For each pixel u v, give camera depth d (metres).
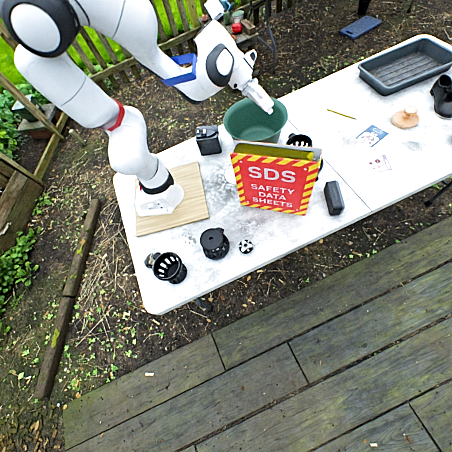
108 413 1.369
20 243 1.885
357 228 1.594
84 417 1.381
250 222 0.930
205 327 1.481
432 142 0.945
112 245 1.883
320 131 1.072
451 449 1.065
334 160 0.989
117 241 1.889
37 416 1.427
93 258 1.861
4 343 1.671
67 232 2.021
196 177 1.063
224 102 2.419
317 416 1.198
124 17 0.477
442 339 1.247
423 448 1.083
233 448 1.201
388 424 1.139
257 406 1.259
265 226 0.911
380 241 1.531
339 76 1.211
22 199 2.107
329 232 0.872
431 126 0.979
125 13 0.474
